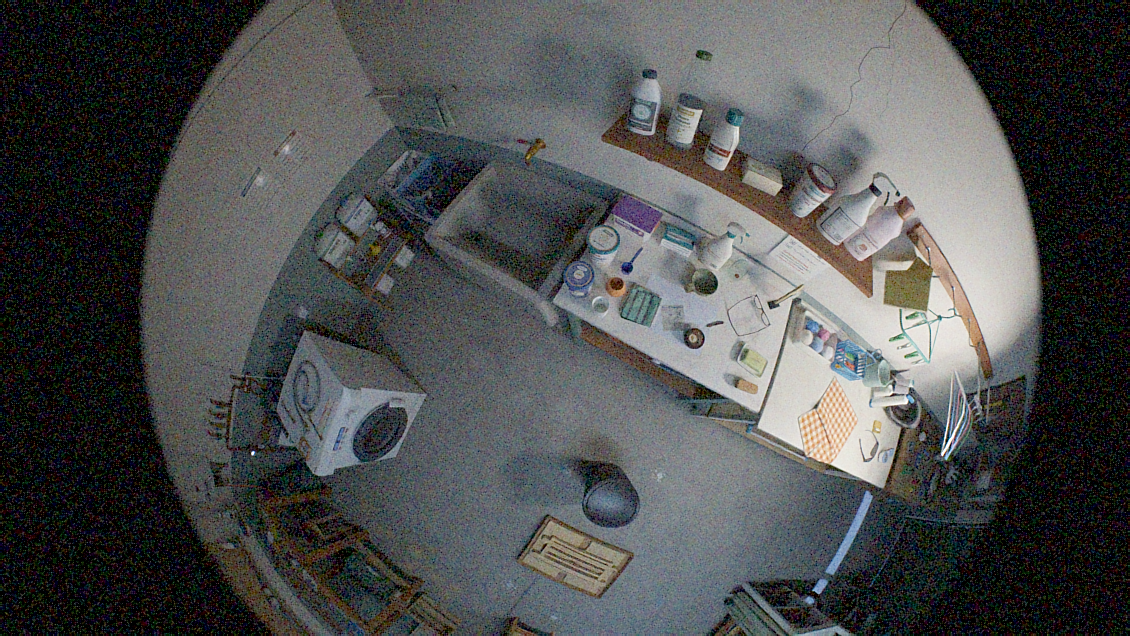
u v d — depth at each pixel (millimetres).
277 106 442
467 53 665
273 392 993
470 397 1730
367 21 451
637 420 1698
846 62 221
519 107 878
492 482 1561
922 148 213
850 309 828
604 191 1141
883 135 291
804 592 1059
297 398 868
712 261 995
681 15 354
